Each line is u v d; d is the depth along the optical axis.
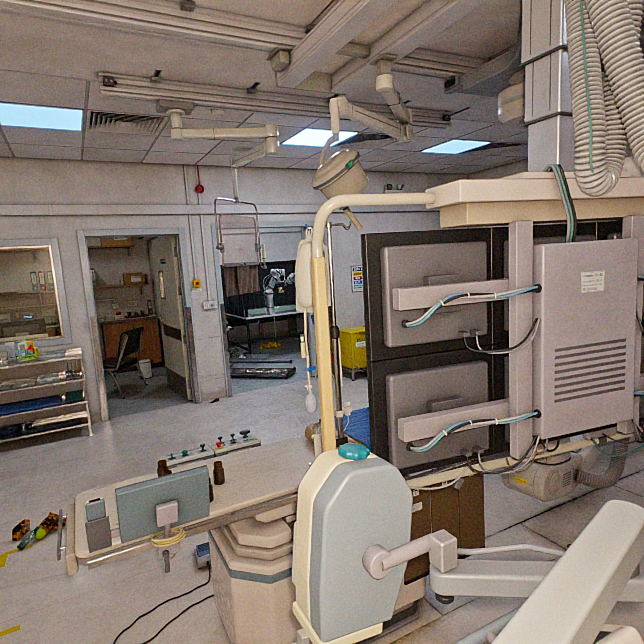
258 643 1.906
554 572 0.705
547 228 1.546
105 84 2.860
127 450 4.523
